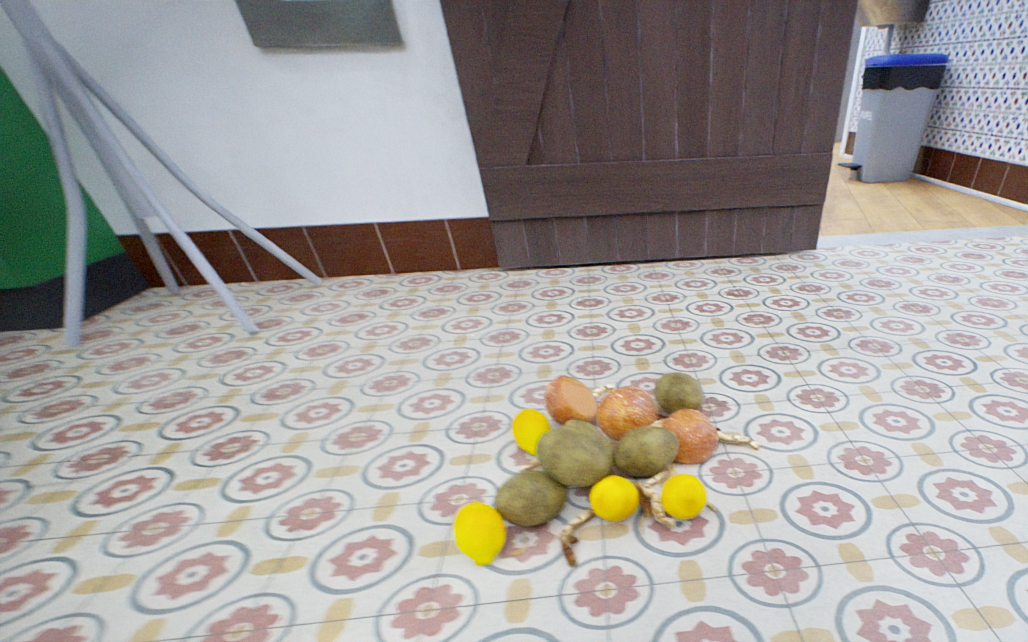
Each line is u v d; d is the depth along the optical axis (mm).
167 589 578
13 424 875
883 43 2793
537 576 581
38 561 617
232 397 933
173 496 710
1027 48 1910
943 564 581
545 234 1444
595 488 610
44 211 1195
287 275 1483
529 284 1409
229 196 1348
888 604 539
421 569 593
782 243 1544
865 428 805
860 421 821
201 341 1144
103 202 1322
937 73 2264
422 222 1437
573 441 593
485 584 573
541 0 1118
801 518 646
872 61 2320
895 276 1392
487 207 1368
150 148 1080
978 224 1831
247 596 567
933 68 2250
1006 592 548
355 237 1440
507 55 1171
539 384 946
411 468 749
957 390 893
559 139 1301
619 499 602
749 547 609
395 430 832
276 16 1125
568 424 666
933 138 2475
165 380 994
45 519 678
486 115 1250
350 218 1416
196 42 1152
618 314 1216
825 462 737
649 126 1307
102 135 986
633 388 745
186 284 1465
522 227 1425
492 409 878
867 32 2934
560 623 530
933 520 638
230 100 1224
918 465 727
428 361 1035
